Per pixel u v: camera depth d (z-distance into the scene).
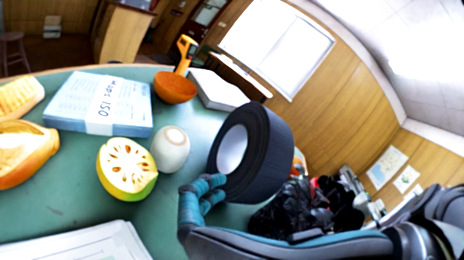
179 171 0.206
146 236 0.100
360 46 1.214
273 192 0.148
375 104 1.361
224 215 0.189
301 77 2.027
